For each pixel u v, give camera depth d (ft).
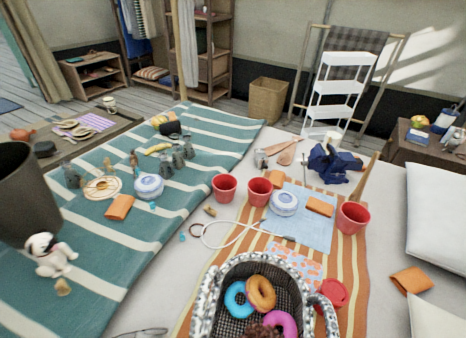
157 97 10.232
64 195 3.162
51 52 8.086
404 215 3.188
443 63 6.551
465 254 2.375
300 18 7.624
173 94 9.937
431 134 5.023
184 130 4.628
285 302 2.202
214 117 5.120
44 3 8.114
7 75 11.385
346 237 2.860
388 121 8.046
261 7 8.012
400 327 2.135
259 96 8.237
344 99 8.334
